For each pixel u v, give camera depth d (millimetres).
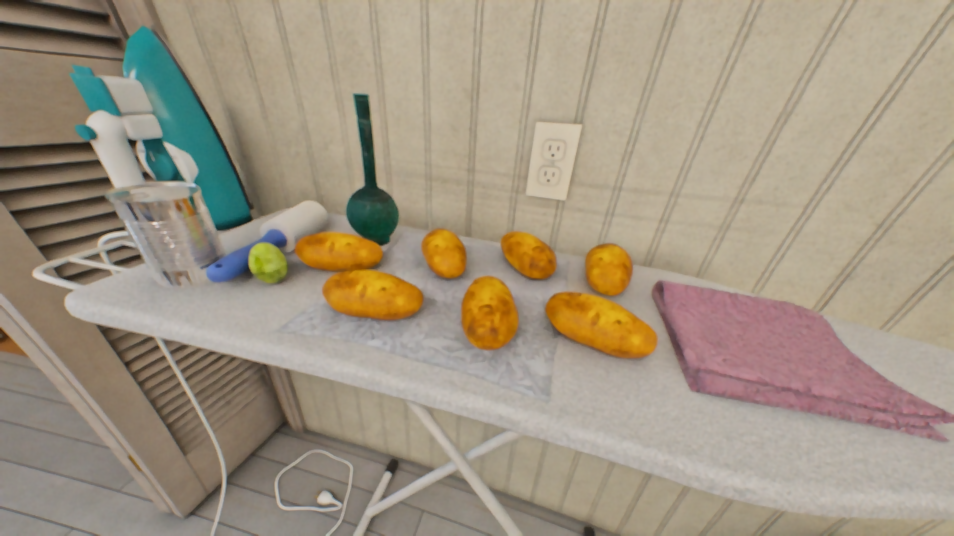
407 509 1017
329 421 1147
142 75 504
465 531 979
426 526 984
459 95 538
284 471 1095
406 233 619
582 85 489
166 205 393
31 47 573
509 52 494
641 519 937
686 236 550
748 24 423
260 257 422
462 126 559
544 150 536
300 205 566
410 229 638
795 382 341
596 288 456
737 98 455
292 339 369
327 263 464
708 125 475
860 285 526
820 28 412
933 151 440
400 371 337
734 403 331
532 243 489
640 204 544
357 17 527
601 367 358
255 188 742
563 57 480
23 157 589
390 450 1134
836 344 399
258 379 1087
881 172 459
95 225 672
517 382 333
